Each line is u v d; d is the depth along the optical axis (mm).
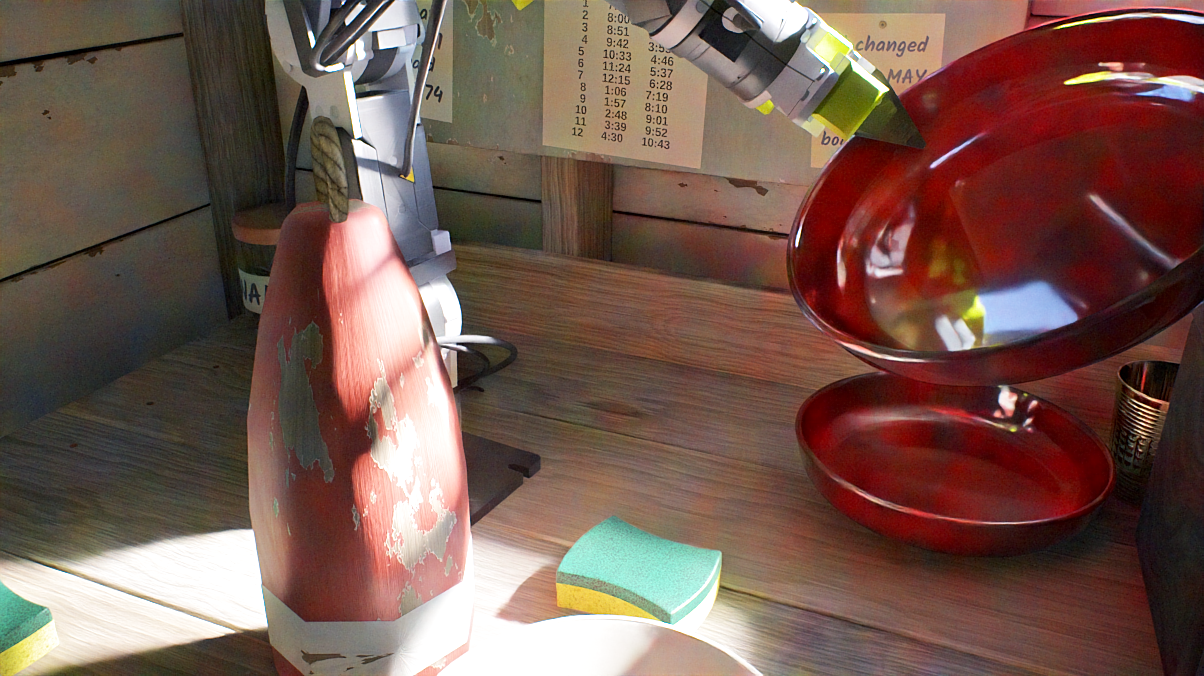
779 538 694
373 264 460
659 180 996
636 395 883
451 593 524
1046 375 397
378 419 465
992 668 580
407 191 665
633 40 845
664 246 1022
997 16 732
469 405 865
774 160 837
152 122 1035
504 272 977
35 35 902
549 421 841
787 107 471
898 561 672
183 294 1113
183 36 1057
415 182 669
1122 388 712
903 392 827
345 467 468
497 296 991
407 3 624
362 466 468
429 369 486
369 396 461
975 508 713
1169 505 611
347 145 625
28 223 925
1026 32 515
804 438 726
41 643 578
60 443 800
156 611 618
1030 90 527
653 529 702
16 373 939
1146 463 710
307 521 476
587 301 953
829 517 718
